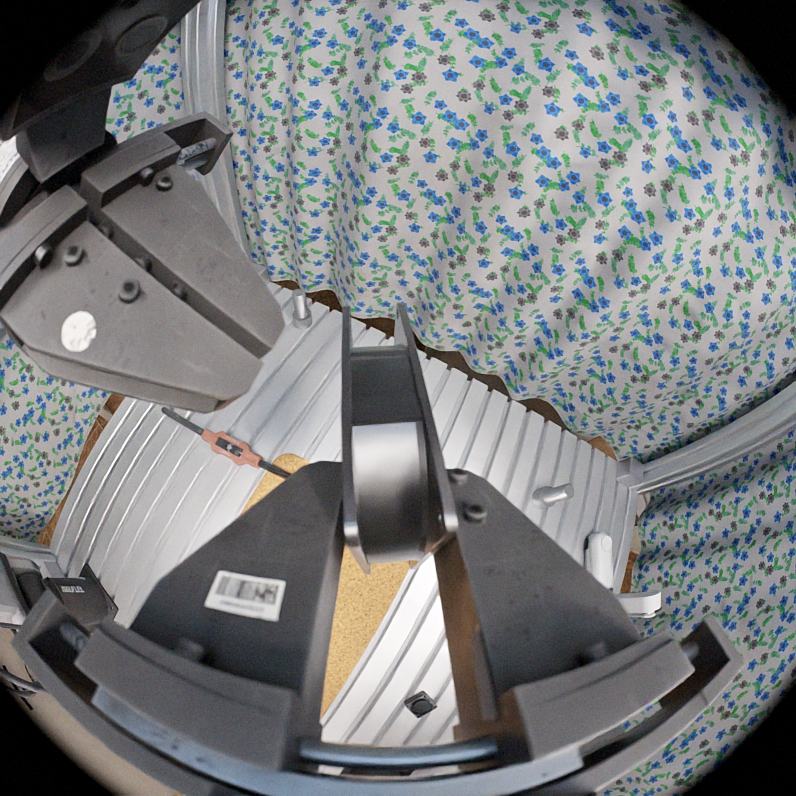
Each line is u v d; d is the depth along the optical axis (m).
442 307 0.369
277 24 0.092
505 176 0.199
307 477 0.080
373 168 0.233
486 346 0.388
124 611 0.188
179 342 0.057
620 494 0.380
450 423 0.405
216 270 0.067
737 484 0.191
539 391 0.412
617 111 0.099
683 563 0.227
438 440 0.073
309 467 0.086
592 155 0.146
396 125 0.189
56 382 0.199
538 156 0.168
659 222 0.148
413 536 0.081
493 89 0.138
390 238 0.318
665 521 0.301
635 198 0.153
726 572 0.147
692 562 0.212
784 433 0.119
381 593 0.278
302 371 0.395
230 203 0.315
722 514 0.198
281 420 0.355
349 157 0.244
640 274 0.192
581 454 0.403
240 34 0.098
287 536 0.057
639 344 0.265
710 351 0.188
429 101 0.163
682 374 0.232
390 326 1.534
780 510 0.100
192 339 0.059
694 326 0.192
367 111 0.182
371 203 0.271
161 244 0.053
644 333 0.253
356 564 0.289
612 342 0.287
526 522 0.068
